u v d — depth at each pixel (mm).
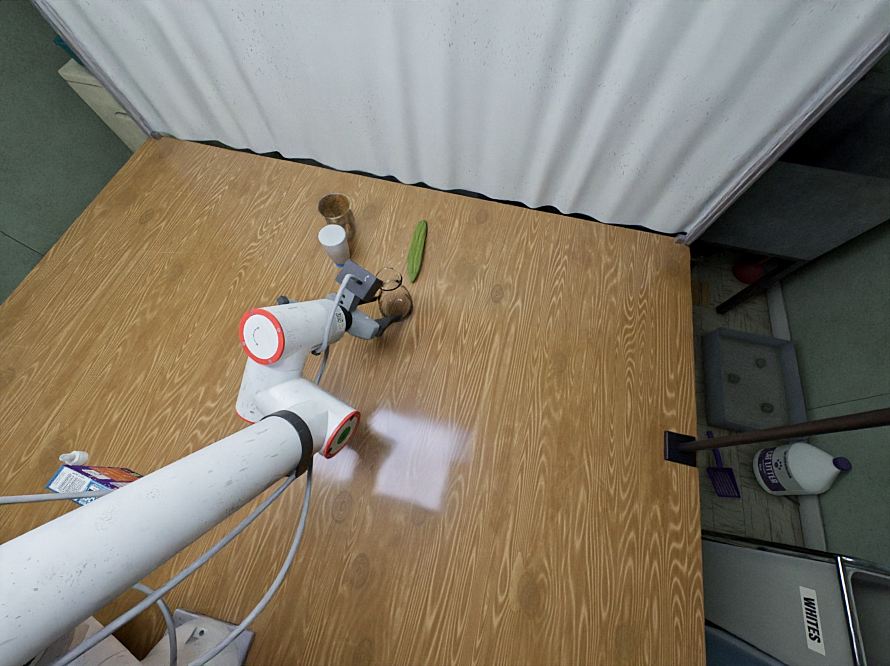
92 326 826
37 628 217
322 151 1006
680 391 785
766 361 1687
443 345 821
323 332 543
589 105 734
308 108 891
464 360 807
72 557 239
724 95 648
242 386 524
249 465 371
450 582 634
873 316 1357
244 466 366
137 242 926
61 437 724
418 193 1011
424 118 842
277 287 877
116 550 258
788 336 1698
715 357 1639
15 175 1443
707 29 575
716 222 1311
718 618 1061
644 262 926
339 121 902
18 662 213
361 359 804
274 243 932
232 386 773
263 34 764
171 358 797
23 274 1535
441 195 1010
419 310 857
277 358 477
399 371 794
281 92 882
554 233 960
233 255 914
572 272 910
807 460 1314
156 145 1073
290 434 432
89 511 267
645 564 650
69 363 789
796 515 1457
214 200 988
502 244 942
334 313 538
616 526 675
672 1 553
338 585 630
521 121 786
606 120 737
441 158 920
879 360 1305
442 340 826
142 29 819
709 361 1675
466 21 645
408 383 783
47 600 222
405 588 629
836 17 530
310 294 871
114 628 268
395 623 609
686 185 832
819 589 801
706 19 567
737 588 1017
